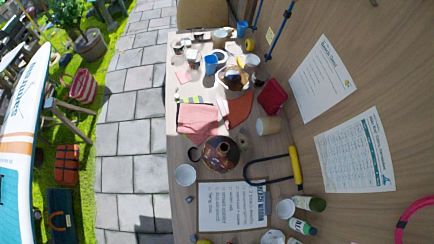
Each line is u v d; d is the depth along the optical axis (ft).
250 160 1.997
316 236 1.374
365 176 0.842
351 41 0.881
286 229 1.615
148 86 5.751
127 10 8.207
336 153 1.232
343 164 1.127
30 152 2.138
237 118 2.201
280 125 1.935
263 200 1.760
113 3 7.698
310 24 1.342
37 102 2.577
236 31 3.013
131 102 5.475
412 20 0.271
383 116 0.690
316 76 1.447
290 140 2.104
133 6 8.356
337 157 1.216
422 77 0.316
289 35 1.798
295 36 1.676
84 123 5.115
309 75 1.565
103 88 5.737
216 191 1.827
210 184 1.861
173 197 1.800
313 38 1.363
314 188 1.573
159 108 5.388
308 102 1.657
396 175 0.530
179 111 2.139
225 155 1.516
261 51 2.788
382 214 0.571
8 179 1.603
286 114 2.225
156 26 7.292
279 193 1.816
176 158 1.997
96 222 3.747
